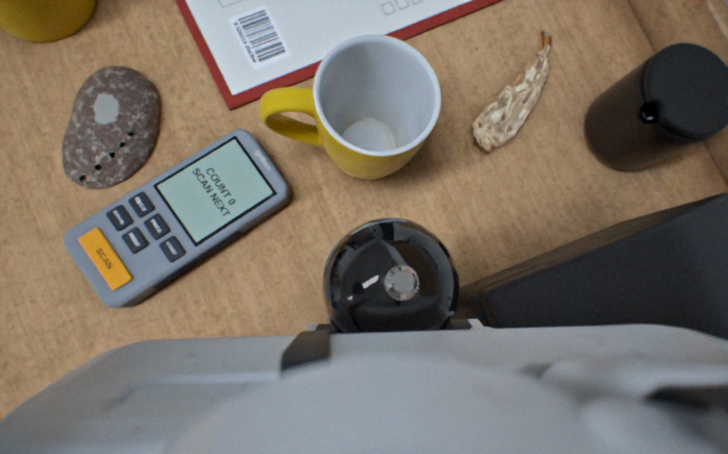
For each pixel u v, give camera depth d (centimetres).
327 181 38.2
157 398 10.9
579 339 13.6
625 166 40.3
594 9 44.8
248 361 12.7
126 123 34.9
